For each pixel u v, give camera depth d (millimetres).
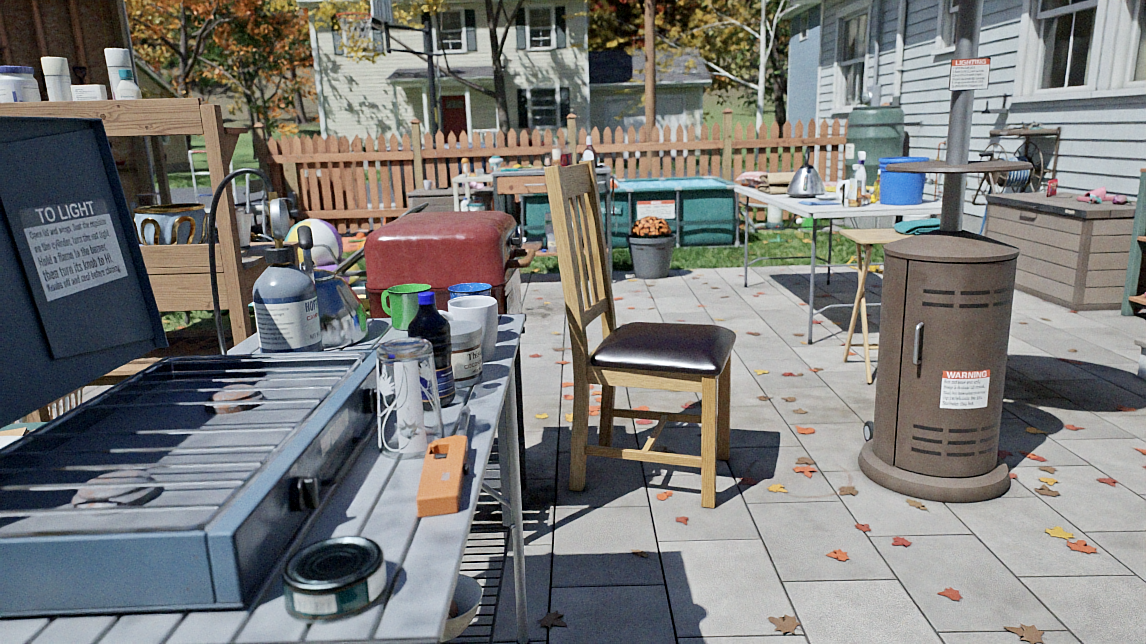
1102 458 2753
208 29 38745
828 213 3956
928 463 2499
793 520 2387
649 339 2508
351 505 839
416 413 942
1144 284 4729
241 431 856
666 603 1995
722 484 2638
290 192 9054
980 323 2368
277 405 1031
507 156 22725
